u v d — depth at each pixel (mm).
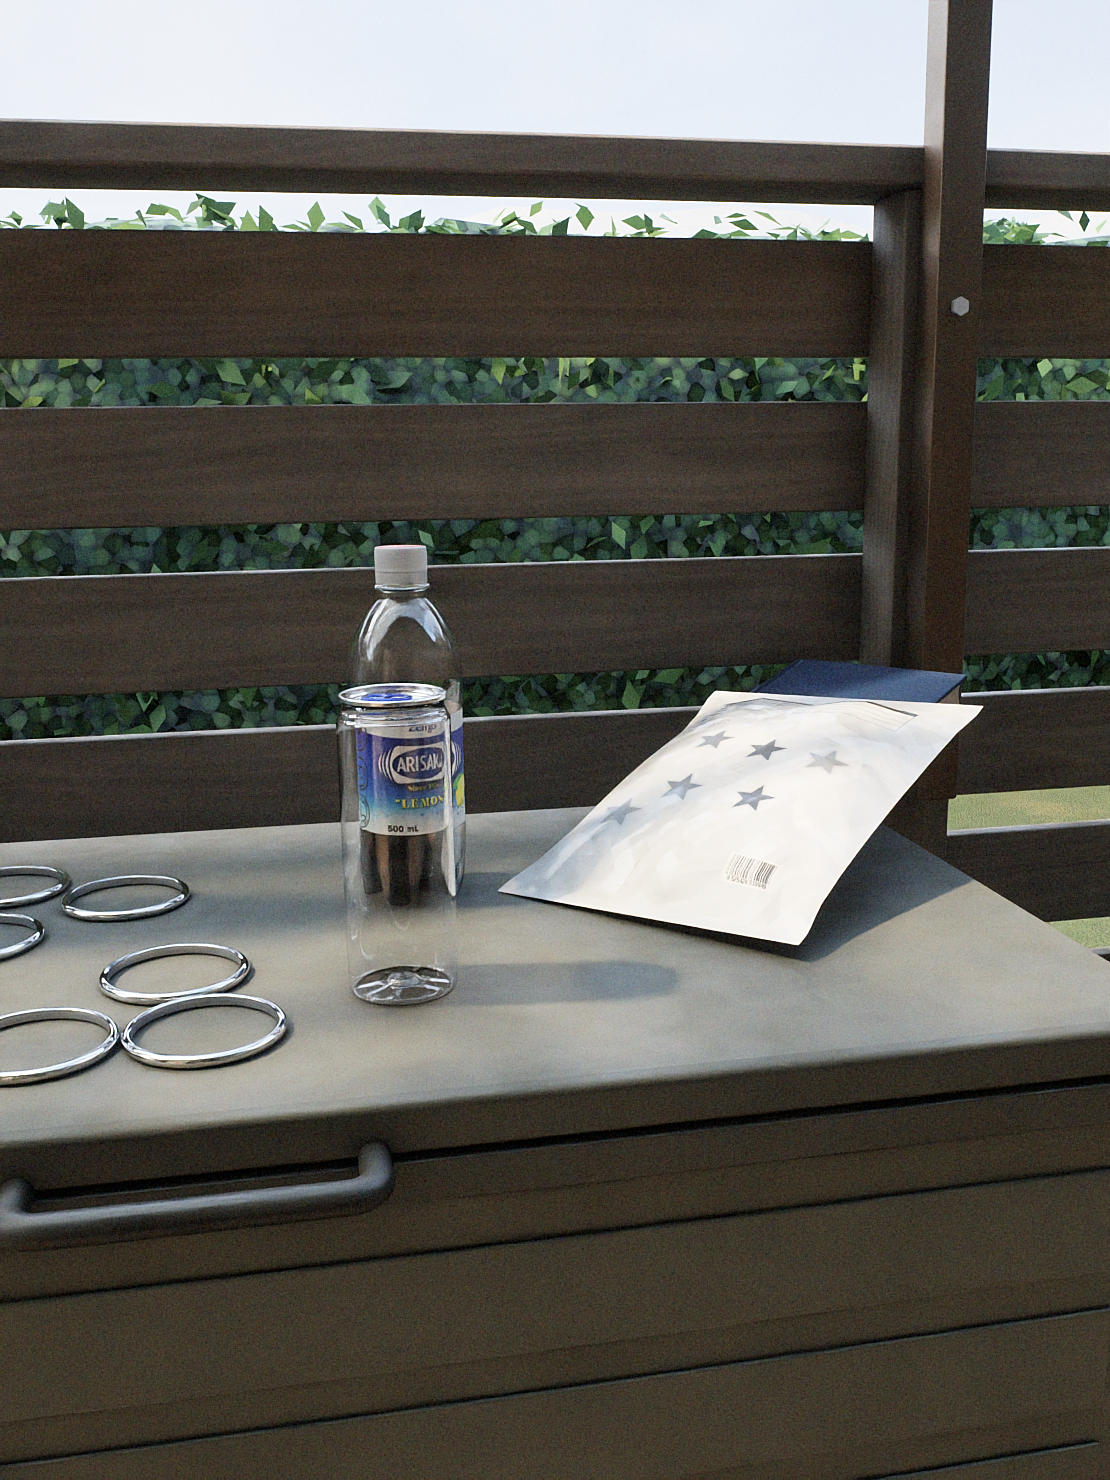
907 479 1145
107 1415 607
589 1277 637
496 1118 605
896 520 1151
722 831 825
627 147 1043
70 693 1112
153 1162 579
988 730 1279
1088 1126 678
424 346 1111
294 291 1083
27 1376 593
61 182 1030
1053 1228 683
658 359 3190
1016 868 1314
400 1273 618
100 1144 573
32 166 971
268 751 1153
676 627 1200
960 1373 690
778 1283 658
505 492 1147
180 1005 691
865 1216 659
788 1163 649
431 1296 623
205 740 1141
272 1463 625
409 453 1126
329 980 731
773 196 1132
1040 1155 676
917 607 1144
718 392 3223
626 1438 659
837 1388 677
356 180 1042
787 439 1185
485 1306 629
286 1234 607
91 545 2981
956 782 1171
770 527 3342
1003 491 1234
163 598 1111
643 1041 650
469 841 989
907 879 888
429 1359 629
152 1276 598
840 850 810
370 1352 623
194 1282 600
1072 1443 717
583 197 1126
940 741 908
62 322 1055
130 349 1069
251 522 1113
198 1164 583
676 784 886
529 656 1180
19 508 1076
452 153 1019
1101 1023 664
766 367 3270
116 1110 588
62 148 968
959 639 1144
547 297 1122
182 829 1152
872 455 1185
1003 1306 690
